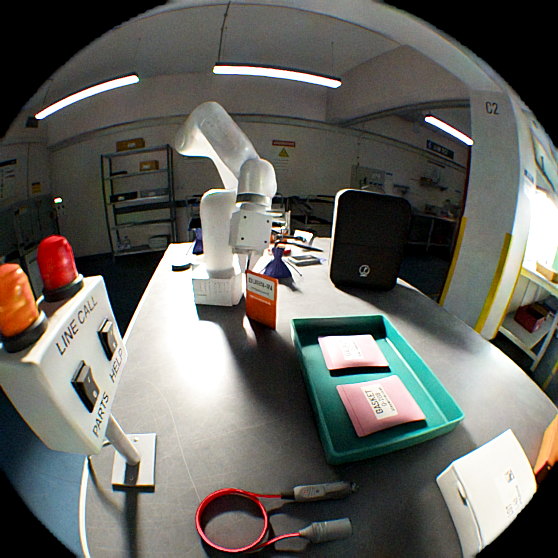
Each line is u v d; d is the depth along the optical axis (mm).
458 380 381
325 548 166
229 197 554
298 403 354
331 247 747
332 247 730
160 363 415
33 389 92
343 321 515
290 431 309
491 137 1036
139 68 1946
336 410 337
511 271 1345
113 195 3003
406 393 350
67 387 117
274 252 750
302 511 209
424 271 3575
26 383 89
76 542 374
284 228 1183
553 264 1317
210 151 562
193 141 494
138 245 3848
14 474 470
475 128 1145
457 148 4175
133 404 325
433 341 496
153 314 565
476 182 1346
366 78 2162
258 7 988
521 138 778
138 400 334
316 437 301
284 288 721
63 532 377
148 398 341
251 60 2322
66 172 2783
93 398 141
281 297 668
